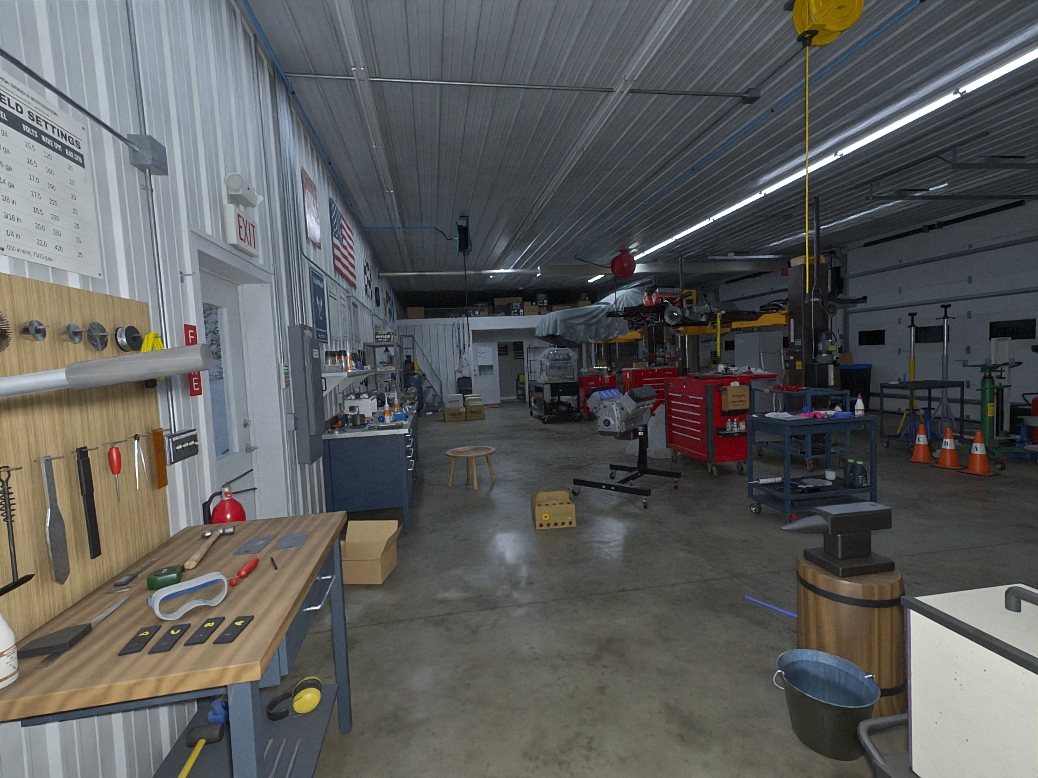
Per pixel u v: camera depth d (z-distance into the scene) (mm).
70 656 1041
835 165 5838
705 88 3993
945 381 6555
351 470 4141
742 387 5282
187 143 2142
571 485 5458
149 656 1023
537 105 4115
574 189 6239
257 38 3136
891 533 3712
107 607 1250
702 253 10850
